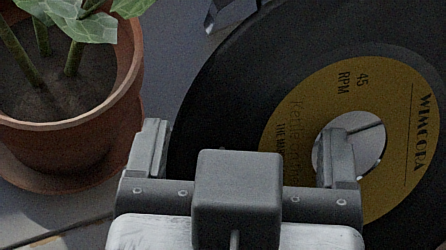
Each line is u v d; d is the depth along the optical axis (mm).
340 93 456
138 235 377
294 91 447
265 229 363
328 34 440
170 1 739
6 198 663
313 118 457
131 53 625
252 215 360
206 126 441
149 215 388
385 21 446
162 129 447
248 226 363
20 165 668
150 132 444
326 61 446
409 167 489
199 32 728
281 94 446
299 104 451
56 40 628
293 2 427
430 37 458
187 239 376
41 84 613
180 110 433
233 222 362
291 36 434
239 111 443
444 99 477
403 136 479
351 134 697
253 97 442
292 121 454
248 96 441
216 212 360
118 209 392
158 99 701
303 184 472
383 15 444
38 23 597
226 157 383
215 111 439
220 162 380
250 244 367
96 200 664
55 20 509
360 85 457
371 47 450
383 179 487
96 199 665
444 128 485
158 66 713
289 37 434
